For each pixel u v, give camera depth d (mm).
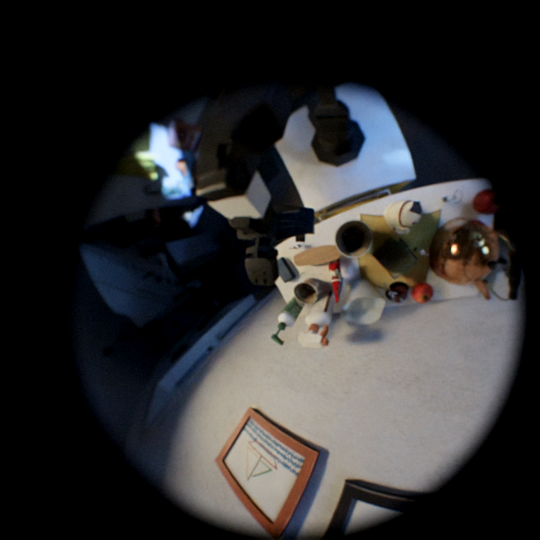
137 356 1044
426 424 83
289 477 97
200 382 484
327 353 353
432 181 272
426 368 156
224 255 1720
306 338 285
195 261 1150
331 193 330
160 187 516
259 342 594
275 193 845
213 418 270
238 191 63
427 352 179
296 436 177
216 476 100
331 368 301
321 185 321
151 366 1262
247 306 1963
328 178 293
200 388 439
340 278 304
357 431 142
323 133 148
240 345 657
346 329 400
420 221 159
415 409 115
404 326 274
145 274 1943
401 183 212
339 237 253
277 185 784
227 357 601
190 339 1546
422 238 180
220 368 531
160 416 294
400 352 226
